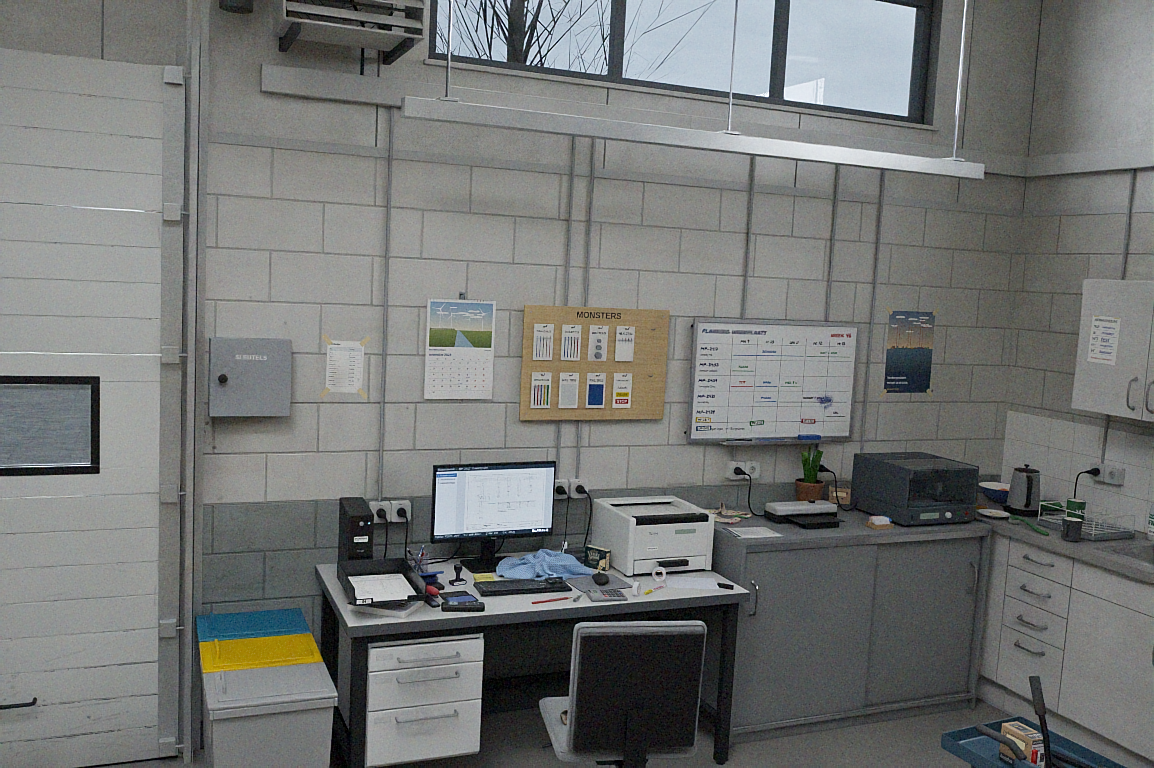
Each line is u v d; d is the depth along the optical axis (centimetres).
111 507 380.6
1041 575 459.1
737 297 481.0
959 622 482.0
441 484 412.8
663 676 321.0
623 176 451.0
